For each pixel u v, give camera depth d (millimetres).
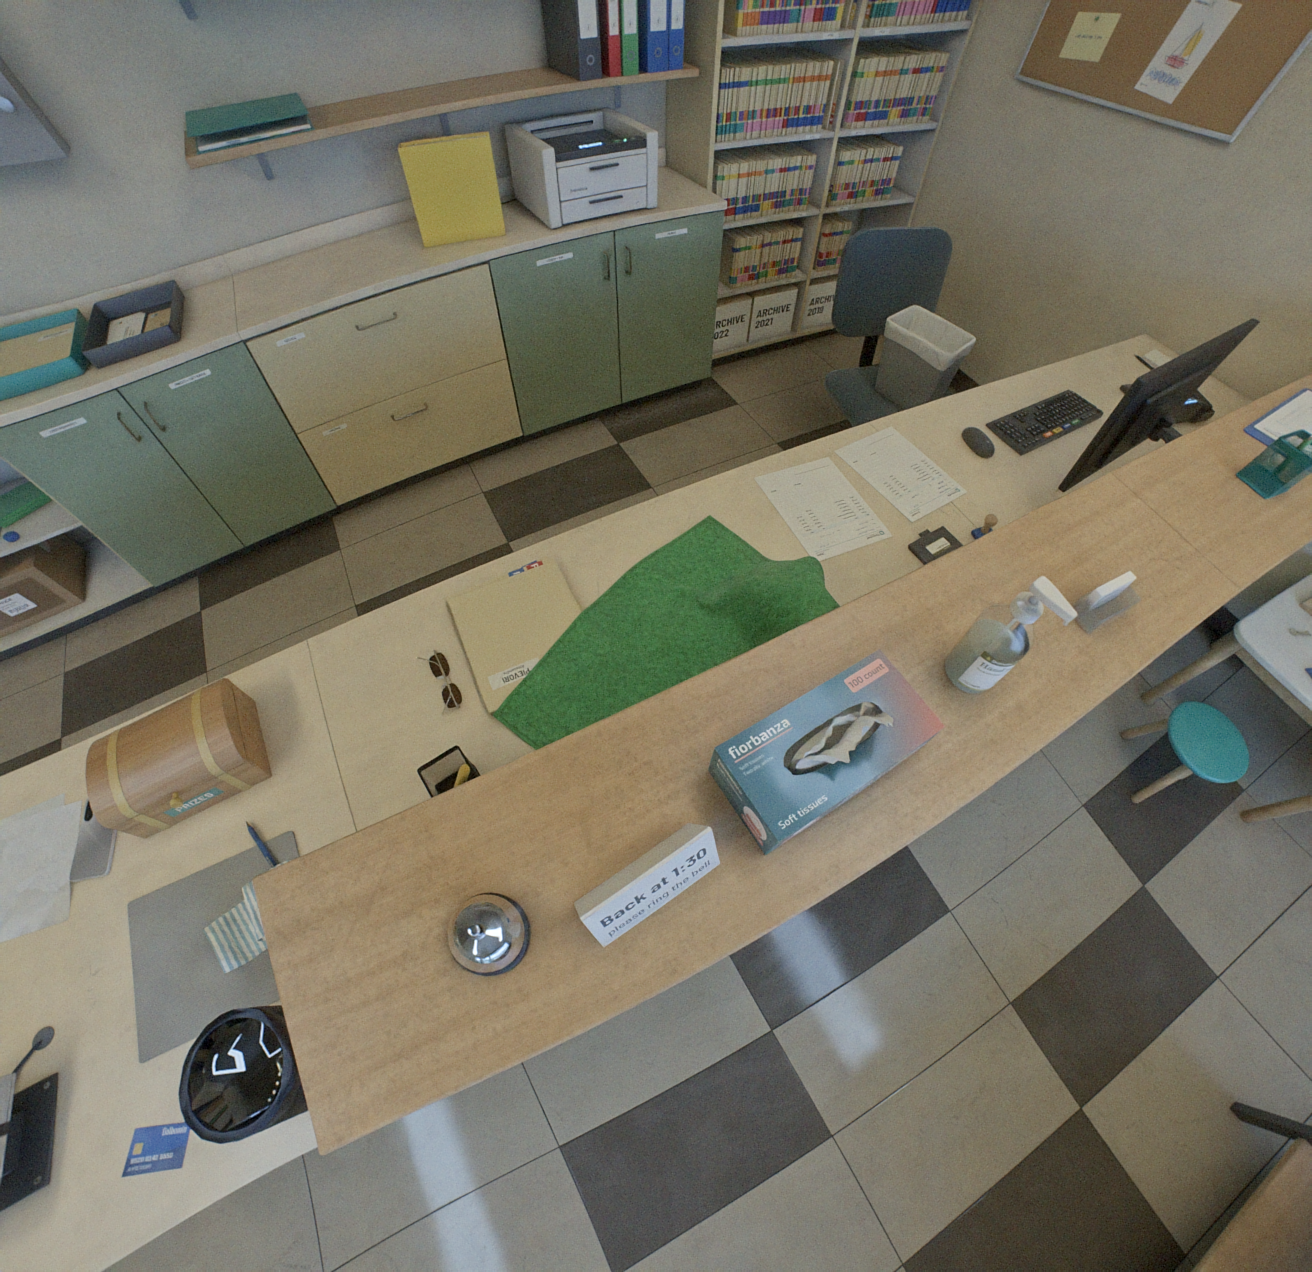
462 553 2211
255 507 2025
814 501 1343
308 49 1404
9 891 888
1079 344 2074
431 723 1069
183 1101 601
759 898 602
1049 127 1800
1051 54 1697
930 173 2282
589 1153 1262
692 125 1866
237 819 968
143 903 882
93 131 1342
